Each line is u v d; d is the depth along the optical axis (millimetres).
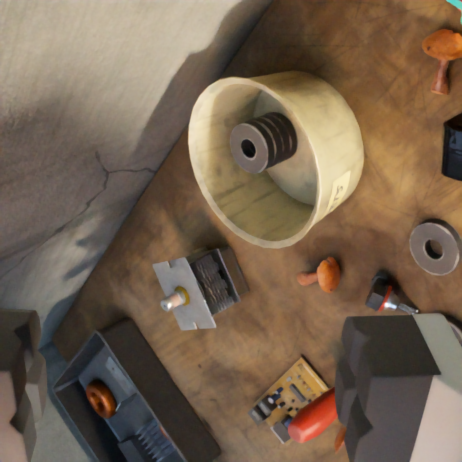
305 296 808
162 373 1125
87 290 1232
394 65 595
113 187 882
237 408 1018
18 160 639
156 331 1103
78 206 861
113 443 1396
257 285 866
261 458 1028
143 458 1294
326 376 837
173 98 746
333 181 623
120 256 1092
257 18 689
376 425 87
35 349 95
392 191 655
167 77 687
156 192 947
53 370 1491
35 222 813
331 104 632
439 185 612
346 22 613
